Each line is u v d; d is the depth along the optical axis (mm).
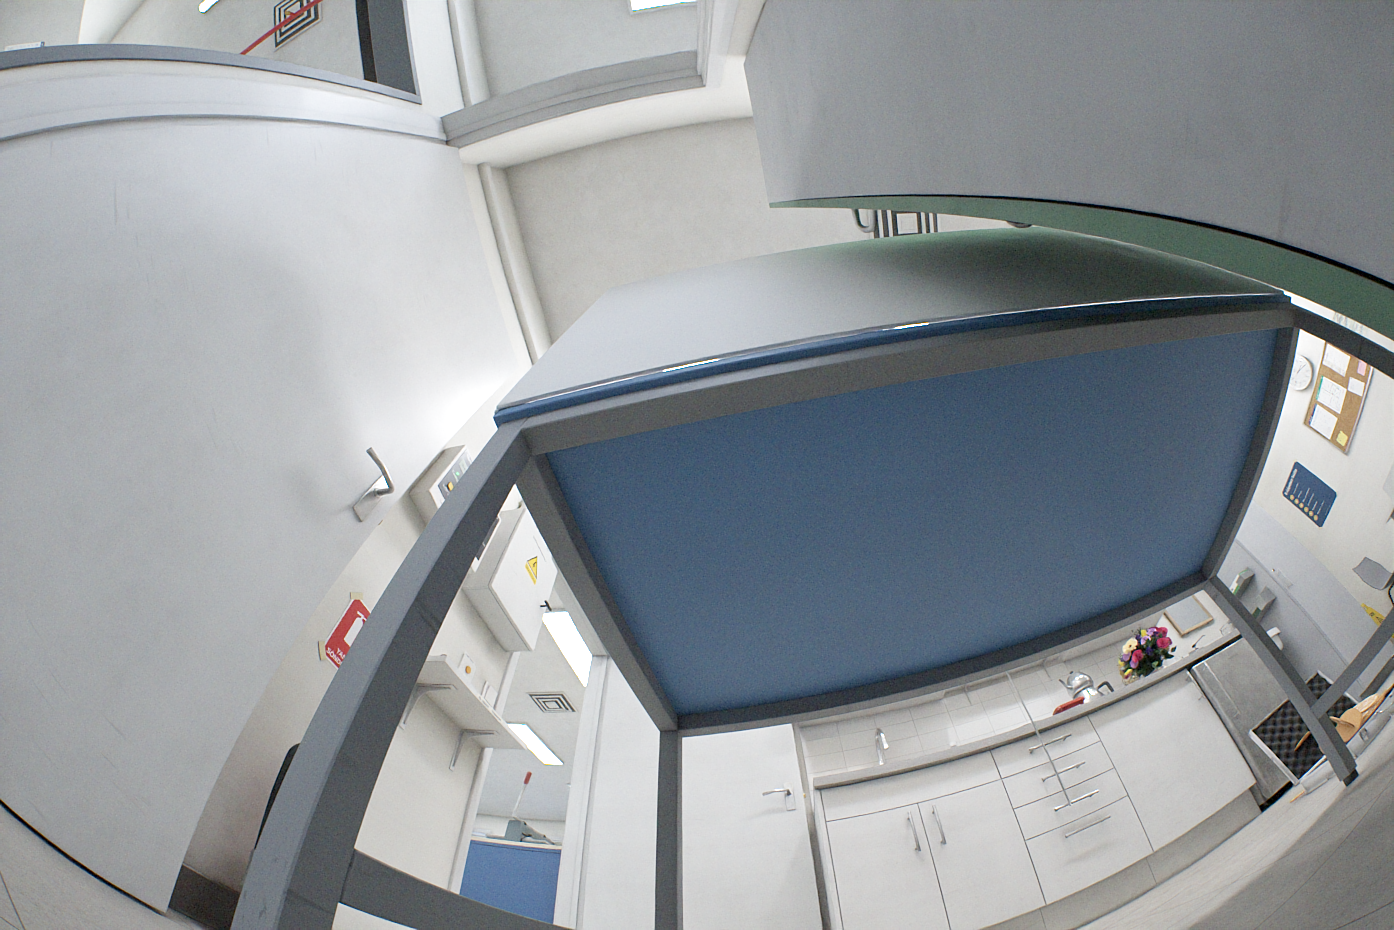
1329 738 301
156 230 377
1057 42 160
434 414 1284
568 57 1916
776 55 765
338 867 139
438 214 1343
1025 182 254
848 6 387
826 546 662
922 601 735
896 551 674
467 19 1613
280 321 709
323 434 830
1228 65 70
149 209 350
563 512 590
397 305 1129
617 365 584
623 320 832
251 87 512
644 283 1230
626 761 2206
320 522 788
